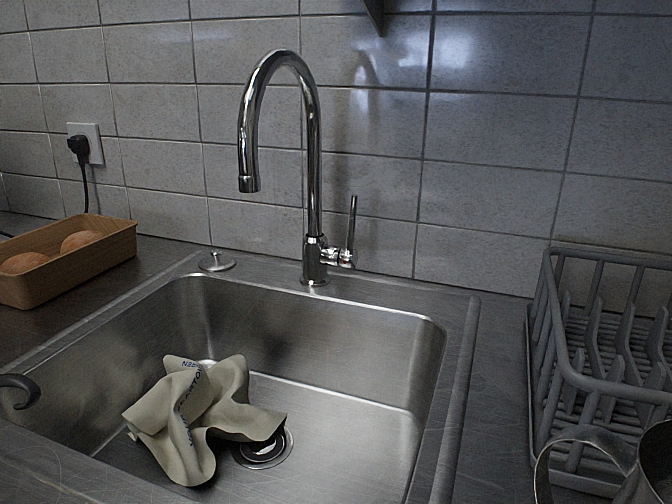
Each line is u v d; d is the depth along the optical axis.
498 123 0.630
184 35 0.750
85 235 0.788
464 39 0.606
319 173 0.678
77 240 0.776
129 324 0.674
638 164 0.586
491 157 0.650
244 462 0.612
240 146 0.484
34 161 0.991
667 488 0.260
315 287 0.731
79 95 0.876
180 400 0.608
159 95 0.810
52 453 0.409
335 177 0.748
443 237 0.720
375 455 0.628
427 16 0.612
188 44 0.754
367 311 0.682
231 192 0.831
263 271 0.785
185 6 0.730
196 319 0.798
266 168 0.788
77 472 0.390
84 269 0.733
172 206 0.894
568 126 0.600
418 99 0.657
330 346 0.725
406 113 0.670
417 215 0.724
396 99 0.668
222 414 0.661
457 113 0.645
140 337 0.697
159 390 0.639
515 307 0.681
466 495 0.379
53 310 0.656
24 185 1.032
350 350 0.714
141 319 0.697
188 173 0.850
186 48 0.758
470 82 0.624
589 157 0.604
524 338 0.603
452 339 0.597
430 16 0.611
